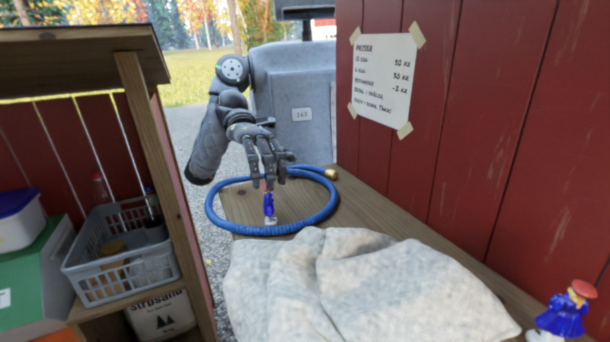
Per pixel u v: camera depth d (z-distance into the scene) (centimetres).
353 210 56.3
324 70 87.2
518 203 34.6
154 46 65.7
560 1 26.9
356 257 37.8
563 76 27.9
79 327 86.7
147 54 70.9
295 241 41.1
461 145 40.2
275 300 32.6
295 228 49.9
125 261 97.5
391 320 29.9
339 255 37.6
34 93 93.3
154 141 73.5
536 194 32.5
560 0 26.9
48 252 92.8
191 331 133.5
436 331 29.7
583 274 30.0
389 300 31.7
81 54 63.3
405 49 45.9
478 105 36.6
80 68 73.7
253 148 47.2
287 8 79.0
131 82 66.7
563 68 27.8
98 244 108.0
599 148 26.6
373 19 51.5
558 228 31.2
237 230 50.4
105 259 82.5
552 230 31.8
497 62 33.3
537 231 33.3
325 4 79.4
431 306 30.3
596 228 28.1
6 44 51.7
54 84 85.8
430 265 33.1
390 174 56.7
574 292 26.5
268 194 50.1
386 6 47.9
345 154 72.0
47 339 98.4
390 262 37.5
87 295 90.0
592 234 28.5
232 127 53.6
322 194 63.0
